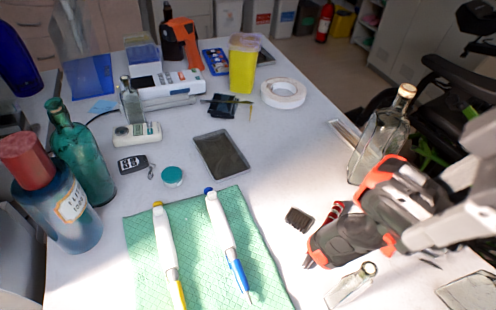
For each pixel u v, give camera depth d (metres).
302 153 0.656
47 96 0.772
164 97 0.722
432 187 0.240
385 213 0.253
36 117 0.707
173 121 0.716
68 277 0.435
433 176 1.384
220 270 0.457
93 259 0.460
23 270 0.406
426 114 1.198
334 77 2.420
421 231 0.217
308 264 0.459
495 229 0.172
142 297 0.422
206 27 2.235
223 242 0.462
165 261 0.435
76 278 0.435
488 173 0.168
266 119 0.739
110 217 0.518
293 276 0.458
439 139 1.145
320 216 0.539
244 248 0.486
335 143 0.685
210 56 0.947
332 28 2.979
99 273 0.445
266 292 0.436
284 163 0.631
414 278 0.458
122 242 0.485
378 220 0.266
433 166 1.401
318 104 0.796
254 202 0.554
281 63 0.952
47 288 0.420
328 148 0.672
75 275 0.439
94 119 0.708
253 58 0.731
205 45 1.020
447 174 0.250
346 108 2.111
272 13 2.671
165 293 0.427
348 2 3.165
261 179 0.596
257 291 0.436
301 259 0.479
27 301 0.412
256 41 0.725
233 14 2.558
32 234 0.466
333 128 0.713
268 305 0.422
